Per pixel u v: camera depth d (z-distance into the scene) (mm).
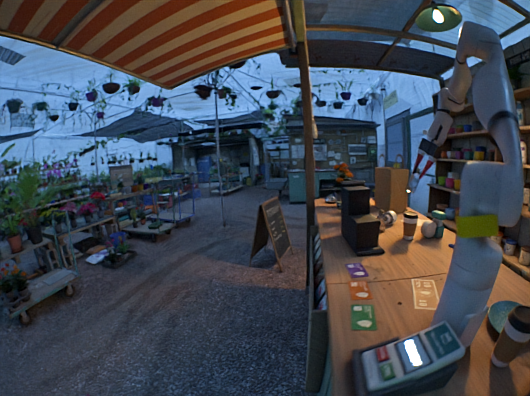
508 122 178
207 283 2111
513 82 817
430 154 620
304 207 5386
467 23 243
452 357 165
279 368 1053
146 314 1524
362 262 624
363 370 245
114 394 681
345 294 475
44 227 3900
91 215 2964
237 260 2652
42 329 936
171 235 3652
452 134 1829
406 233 740
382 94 4724
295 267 2401
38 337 831
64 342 923
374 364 231
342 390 221
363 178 5864
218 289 2001
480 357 177
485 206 193
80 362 814
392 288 462
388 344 255
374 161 5627
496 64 200
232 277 2243
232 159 13280
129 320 1402
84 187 8051
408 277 494
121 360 967
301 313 1592
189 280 2162
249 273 2317
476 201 204
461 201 229
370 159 5536
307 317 1541
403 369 196
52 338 901
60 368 680
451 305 234
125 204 5611
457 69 378
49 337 894
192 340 1286
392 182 1094
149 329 1343
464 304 212
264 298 1841
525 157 847
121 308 1544
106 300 1616
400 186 1092
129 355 1033
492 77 203
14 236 1314
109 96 4132
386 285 481
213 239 3443
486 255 193
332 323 380
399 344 242
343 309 420
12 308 802
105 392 670
